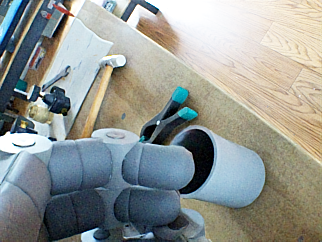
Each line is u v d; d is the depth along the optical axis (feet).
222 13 6.337
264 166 1.331
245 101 5.247
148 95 2.109
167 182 0.337
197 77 1.817
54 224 0.330
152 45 2.268
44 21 7.150
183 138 1.310
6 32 6.958
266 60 5.176
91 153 0.319
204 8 6.817
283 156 1.279
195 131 1.274
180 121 1.765
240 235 1.302
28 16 7.239
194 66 6.460
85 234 0.392
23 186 0.225
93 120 2.466
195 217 0.389
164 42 7.514
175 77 1.963
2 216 0.181
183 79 1.901
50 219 0.328
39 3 6.793
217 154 1.123
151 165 0.335
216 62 6.033
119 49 2.618
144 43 2.357
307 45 4.660
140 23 8.667
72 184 0.308
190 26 6.977
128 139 0.350
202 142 1.352
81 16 3.609
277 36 5.146
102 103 2.534
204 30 6.584
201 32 6.635
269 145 1.345
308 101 4.389
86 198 0.357
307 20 4.780
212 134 1.172
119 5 8.099
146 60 2.262
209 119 1.651
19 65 7.348
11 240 0.171
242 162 1.221
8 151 0.271
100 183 0.331
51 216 0.329
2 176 0.234
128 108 2.235
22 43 7.151
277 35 5.152
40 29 7.193
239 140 1.471
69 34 3.691
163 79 2.045
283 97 4.727
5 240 0.167
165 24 7.735
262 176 1.291
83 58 3.118
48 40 14.969
